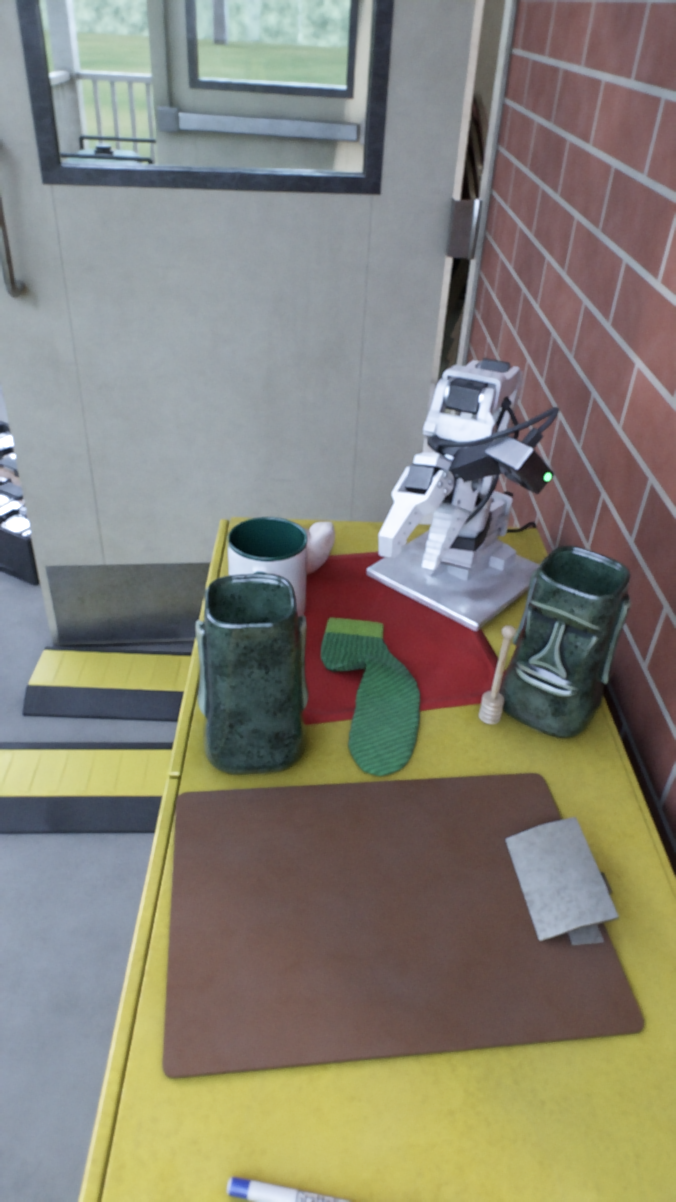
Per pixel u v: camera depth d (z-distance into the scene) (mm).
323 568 983
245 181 1567
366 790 707
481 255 1666
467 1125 502
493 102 1547
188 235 1614
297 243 1645
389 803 697
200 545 2029
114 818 1705
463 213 1627
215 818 675
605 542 917
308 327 1746
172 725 1960
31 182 1529
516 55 1425
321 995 560
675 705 731
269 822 674
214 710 682
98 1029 1381
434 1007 557
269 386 1812
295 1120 499
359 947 589
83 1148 1239
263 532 895
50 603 2077
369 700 794
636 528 831
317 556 949
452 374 762
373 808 691
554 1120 507
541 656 732
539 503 1188
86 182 1537
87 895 1583
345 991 563
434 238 1670
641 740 802
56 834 1693
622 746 769
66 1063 1335
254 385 1806
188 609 2136
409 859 652
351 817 683
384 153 1569
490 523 954
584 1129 503
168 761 1805
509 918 614
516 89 1416
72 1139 1248
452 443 717
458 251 1669
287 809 686
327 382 1822
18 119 1470
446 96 1526
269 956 580
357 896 623
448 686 824
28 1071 1323
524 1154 491
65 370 1740
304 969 574
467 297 1749
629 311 869
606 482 920
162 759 1811
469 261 3908
